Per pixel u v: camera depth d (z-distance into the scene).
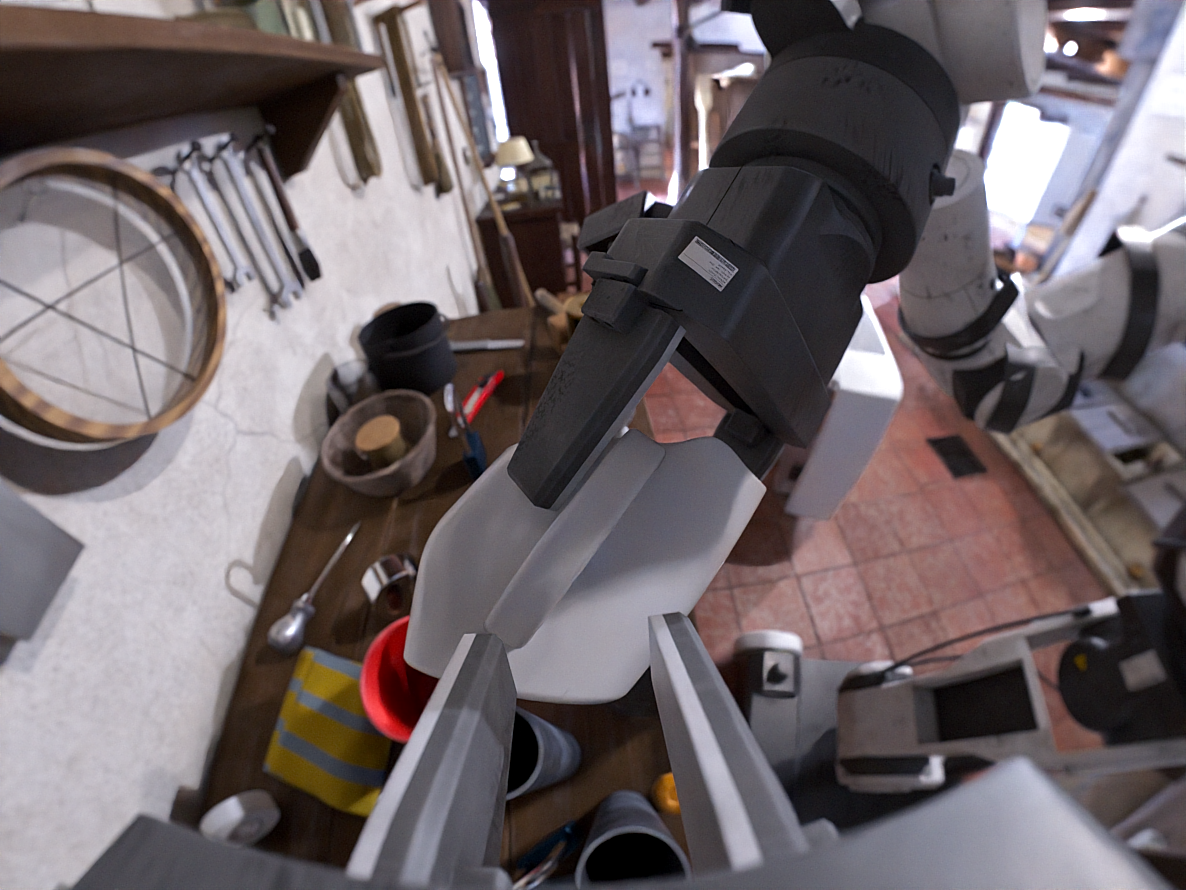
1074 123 3.415
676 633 0.073
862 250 0.103
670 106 9.021
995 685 0.311
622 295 0.094
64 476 0.209
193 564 0.342
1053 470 1.184
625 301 0.094
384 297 0.892
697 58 2.793
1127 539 0.827
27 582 0.148
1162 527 0.699
